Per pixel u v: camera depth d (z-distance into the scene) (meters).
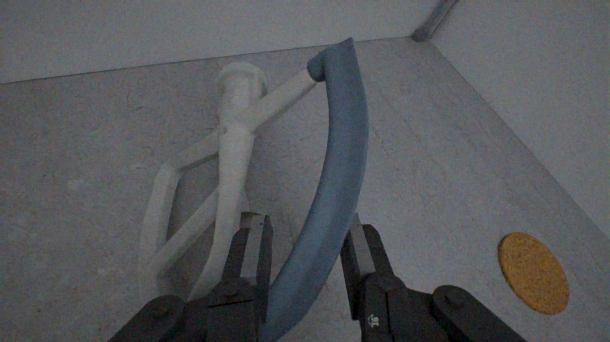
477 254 0.385
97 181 0.292
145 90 0.361
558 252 0.431
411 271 0.344
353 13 0.485
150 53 0.369
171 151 0.331
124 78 0.361
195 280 0.274
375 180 0.396
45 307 0.232
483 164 0.480
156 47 0.366
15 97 0.309
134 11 0.320
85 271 0.252
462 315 0.086
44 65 0.318
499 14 0.518
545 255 0.411
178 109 0.361
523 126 0.535
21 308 0.227
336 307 0.299
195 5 0.348
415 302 0.097
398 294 0.093
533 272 0.389
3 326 0.219
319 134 0.408
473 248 0.388
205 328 0.090
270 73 0.440
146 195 0.299
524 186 0.483
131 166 0.309
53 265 0.247
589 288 0.413
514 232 0.416
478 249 0.389
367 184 0.389
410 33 0.610
